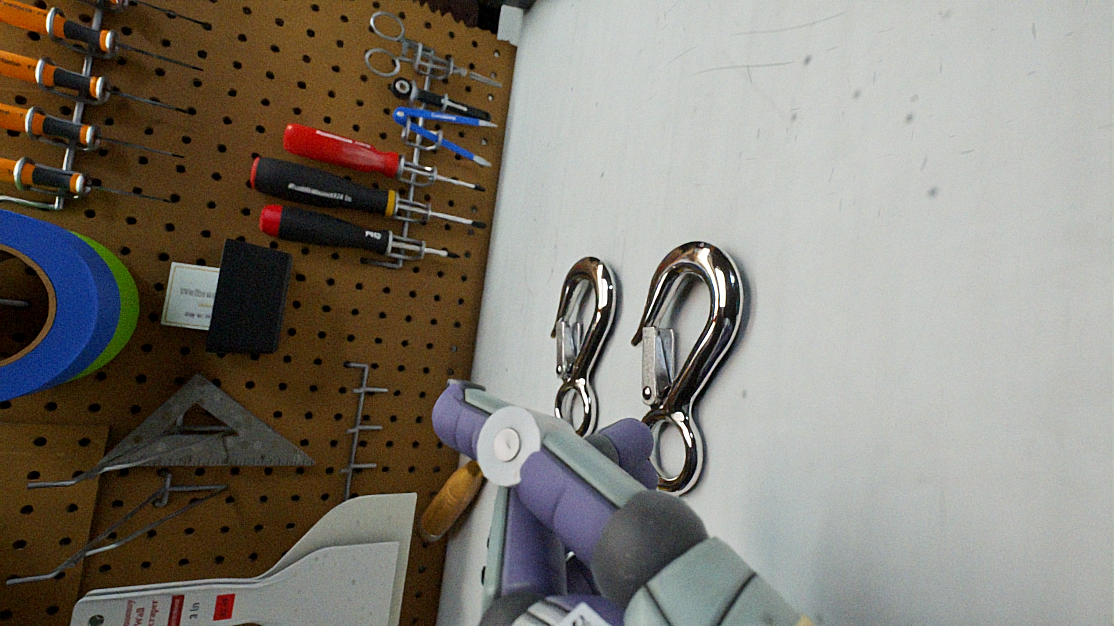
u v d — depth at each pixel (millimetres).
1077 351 123
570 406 341
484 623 89
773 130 219
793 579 180
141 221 413
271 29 457
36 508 379
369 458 495
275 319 396
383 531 432
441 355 528
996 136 145
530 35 536
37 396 384
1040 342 129
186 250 427
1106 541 114
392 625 435
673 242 269
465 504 464
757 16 238
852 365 172
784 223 206
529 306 430
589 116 381
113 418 405
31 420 382
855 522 164
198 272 413
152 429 397
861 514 162
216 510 436
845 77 191
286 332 462
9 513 372
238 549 444
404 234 507
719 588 77
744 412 210
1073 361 123
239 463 423
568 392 330
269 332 393
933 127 160
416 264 517
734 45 249
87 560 397
